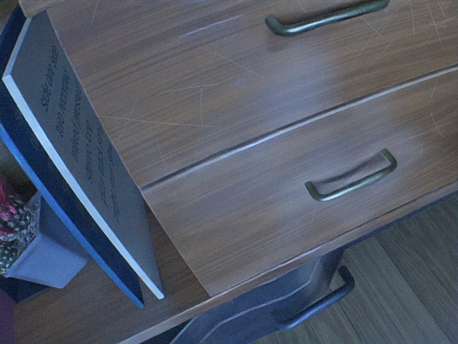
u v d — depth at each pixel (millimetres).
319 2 327
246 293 559
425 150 523
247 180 402
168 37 275
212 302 478
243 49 317
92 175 375
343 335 665
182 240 399
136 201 526
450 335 670
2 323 397
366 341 660
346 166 467
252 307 590
